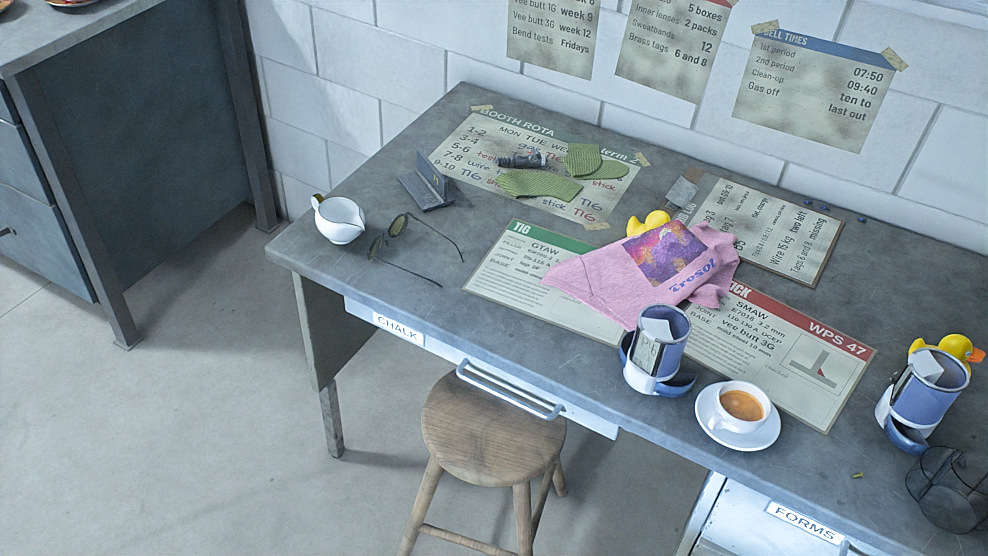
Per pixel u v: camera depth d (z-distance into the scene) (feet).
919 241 4.983
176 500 6.263
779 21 4.737
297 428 6.782
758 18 4.789
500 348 4.230
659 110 5.508
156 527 6.096
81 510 6.176
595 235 4.915
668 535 6.199
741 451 3.821
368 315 4.714
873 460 3.813
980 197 4.759
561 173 5.354
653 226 4.632
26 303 7.700
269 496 6.315
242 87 7.330
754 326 4.400
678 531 6.227
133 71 6.371
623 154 5.537
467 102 5.949
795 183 5.317
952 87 4.474
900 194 4.996
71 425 6.726
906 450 3.811
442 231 4.890
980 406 4.070
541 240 4.850
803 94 4.917
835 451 3.841
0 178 6.395
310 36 6.817
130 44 6.247
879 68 4.600
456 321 4.358
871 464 3.796
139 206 6.980
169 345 7.387
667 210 5.097
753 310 4.488
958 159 4.692
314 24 6.705
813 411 3.997
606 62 5.496
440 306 4.434
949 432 3.947
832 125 4.941
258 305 7.789
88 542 5.993
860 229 5.047
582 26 5.412
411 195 5.096
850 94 4.772
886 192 5.040
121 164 6.625
